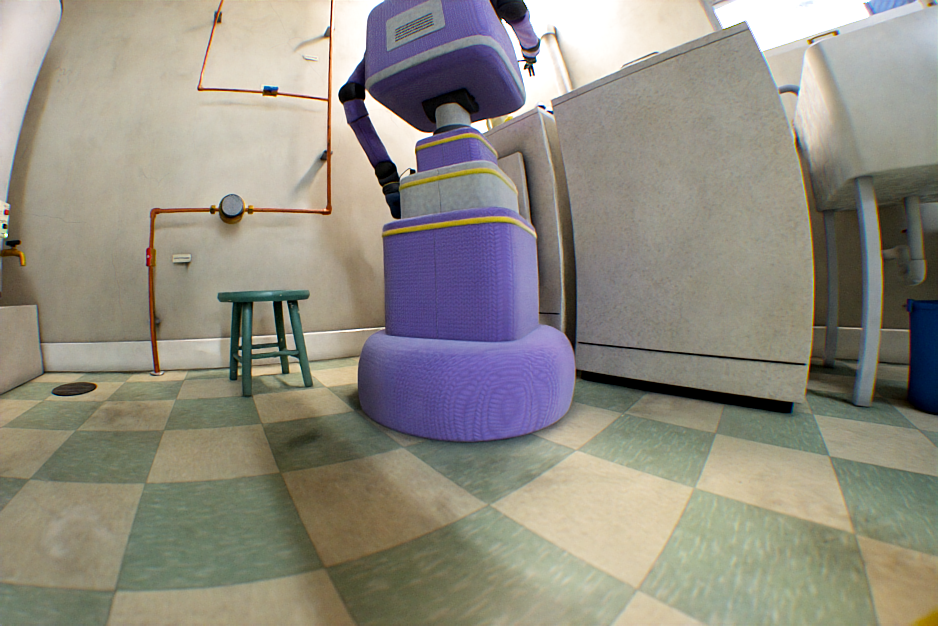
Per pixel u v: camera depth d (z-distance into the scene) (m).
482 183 0.658
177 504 0.340
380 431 0.642
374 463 0.506
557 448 0.475
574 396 0.714
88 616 0.124
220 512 0.342
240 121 1.229
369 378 0.716
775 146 0.276
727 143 0.380
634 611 0.128
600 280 0.779
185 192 1.147
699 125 0.434
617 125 0.652
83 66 0.864
